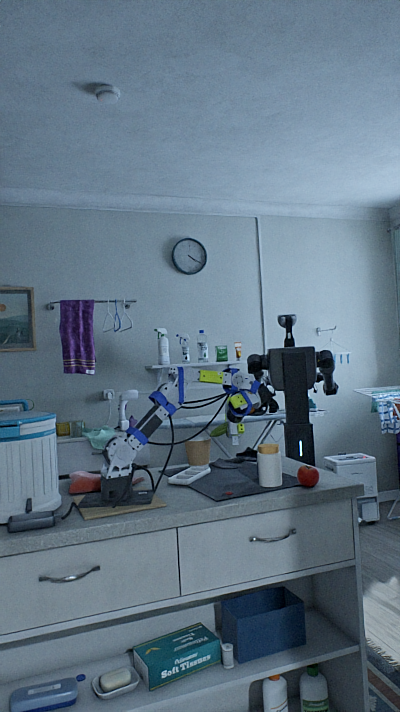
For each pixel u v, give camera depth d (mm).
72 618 1260
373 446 4339
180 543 1360
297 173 3423
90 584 1278
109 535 1281
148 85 2240
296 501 1461
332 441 4206
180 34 1903
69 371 3238
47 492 1393
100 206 3633
